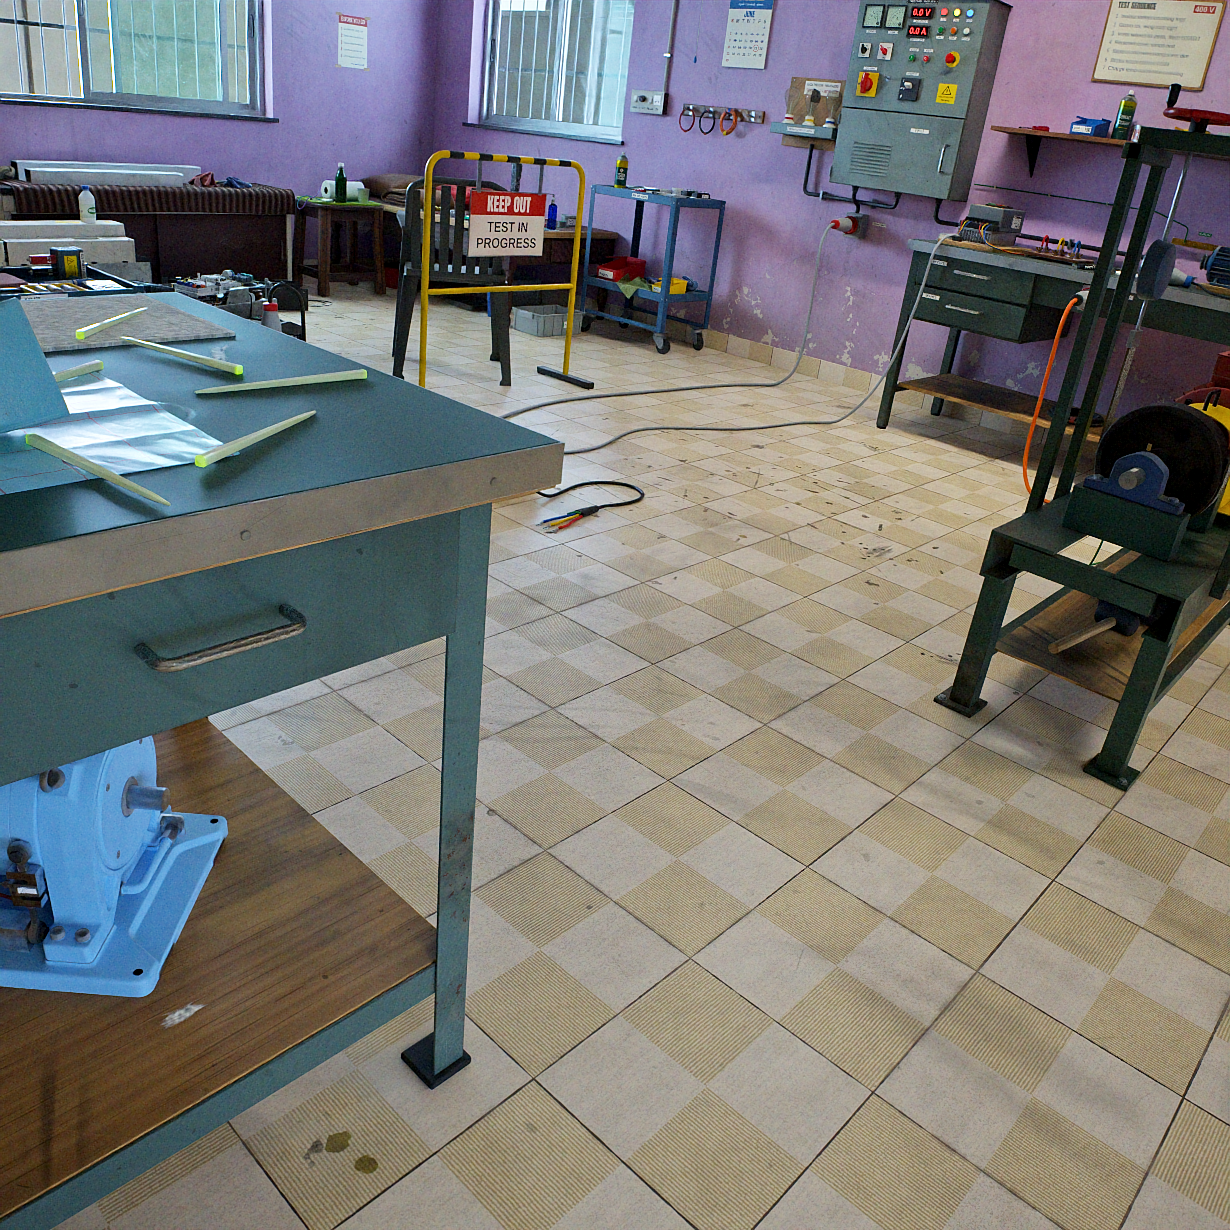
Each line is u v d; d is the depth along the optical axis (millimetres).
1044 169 4139
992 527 3292
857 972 1416
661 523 2975
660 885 1540
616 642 2256
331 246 6483
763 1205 1079
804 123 4714
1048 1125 1208
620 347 5324
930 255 3966
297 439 788
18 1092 888
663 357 5209
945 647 2420
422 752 1789
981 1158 1158
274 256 5735
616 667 2151
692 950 1422
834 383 5098
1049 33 3979
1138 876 1682
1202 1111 1245
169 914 1096
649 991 1344
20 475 656
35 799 965
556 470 866
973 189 4367
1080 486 1985
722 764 1860
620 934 1436
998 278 3804
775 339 5281
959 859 1676
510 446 831
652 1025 1292
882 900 1562
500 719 1916
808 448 3914
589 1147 1122
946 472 3831
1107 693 1973
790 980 1389
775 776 1843
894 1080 1250
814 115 4770
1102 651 2152
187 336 1056
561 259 5586
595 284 5425
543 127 6146
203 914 1119
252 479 697
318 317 5212
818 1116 1191
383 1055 1203
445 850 1025
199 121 5567
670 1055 1252
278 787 1343
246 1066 947
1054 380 4344
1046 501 3606
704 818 1706
